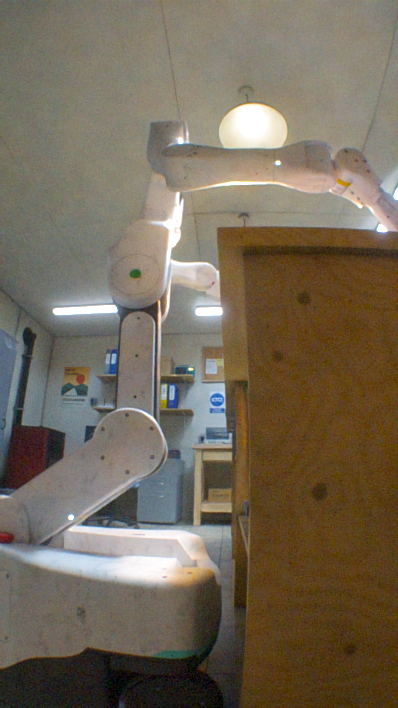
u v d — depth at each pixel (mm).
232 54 1361
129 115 1745
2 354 3070
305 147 621
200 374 4590
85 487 666
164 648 414
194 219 2673
